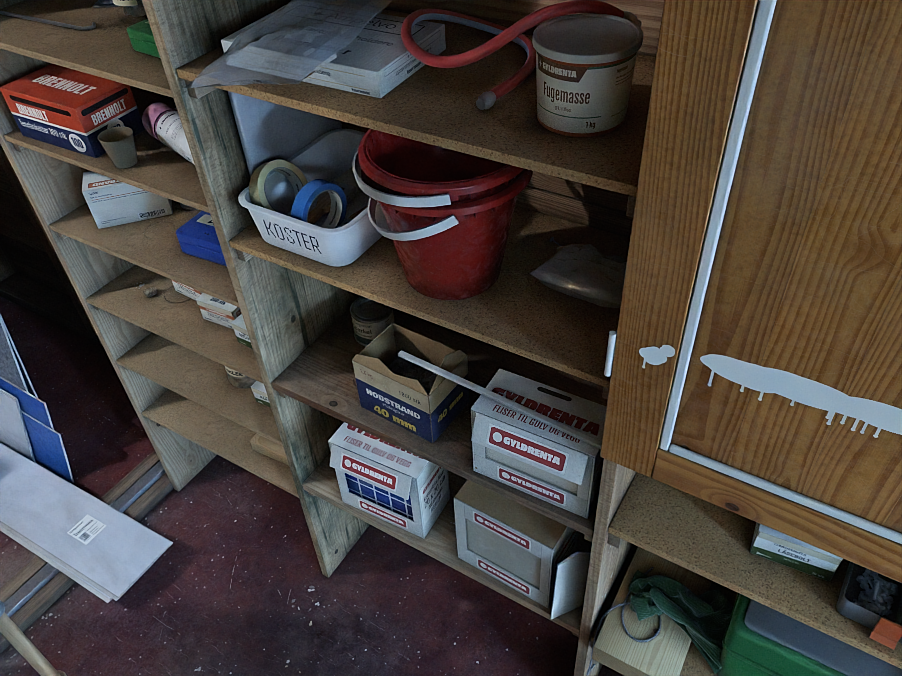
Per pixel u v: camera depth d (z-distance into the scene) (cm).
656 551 115.8
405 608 193.1
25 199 232.5
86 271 171.7
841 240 69.0
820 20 59.3
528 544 137.2
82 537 206.0
